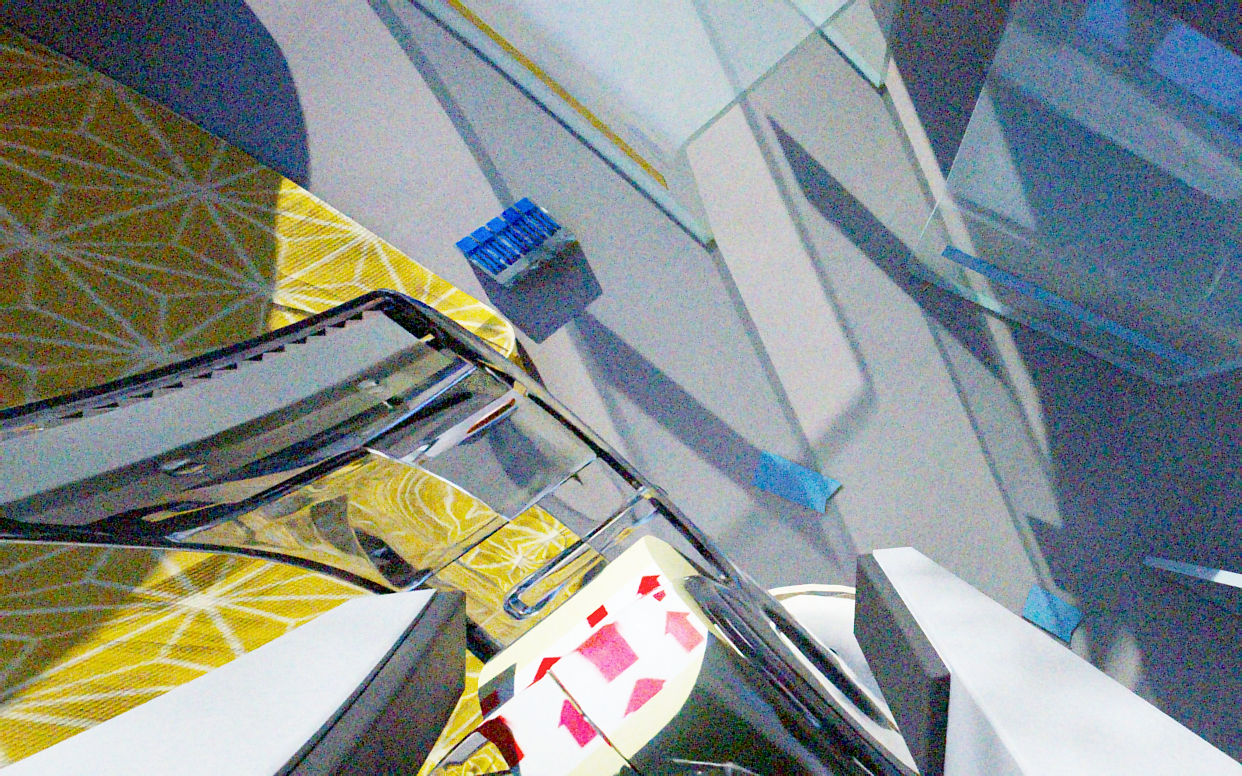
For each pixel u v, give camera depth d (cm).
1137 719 6.7
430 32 31.9
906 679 8.0
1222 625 41.2
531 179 32.4
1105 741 6.3
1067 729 6.4
